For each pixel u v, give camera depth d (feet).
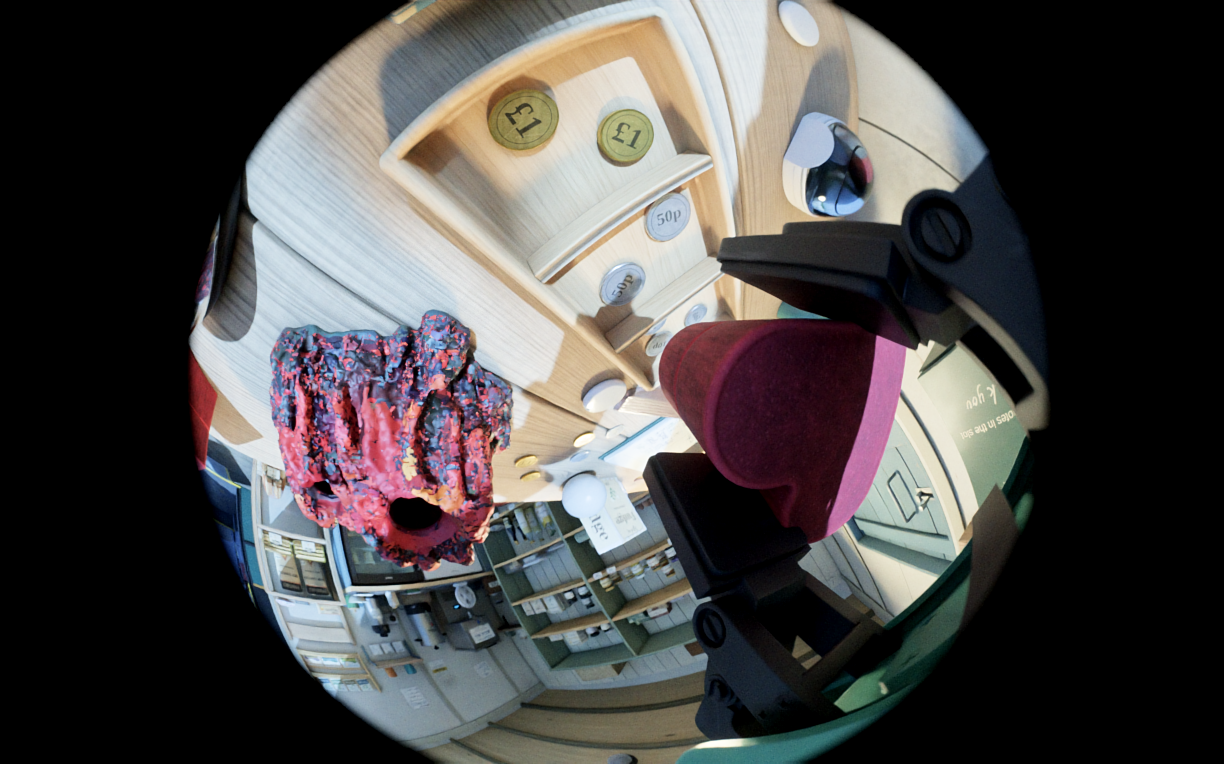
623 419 0.970
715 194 0.337
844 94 0.209
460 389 0.385
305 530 2.203
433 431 0.323
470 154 0.186
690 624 4.006
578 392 0.686
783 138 0.326
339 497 0.200
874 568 1.715
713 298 0.624
